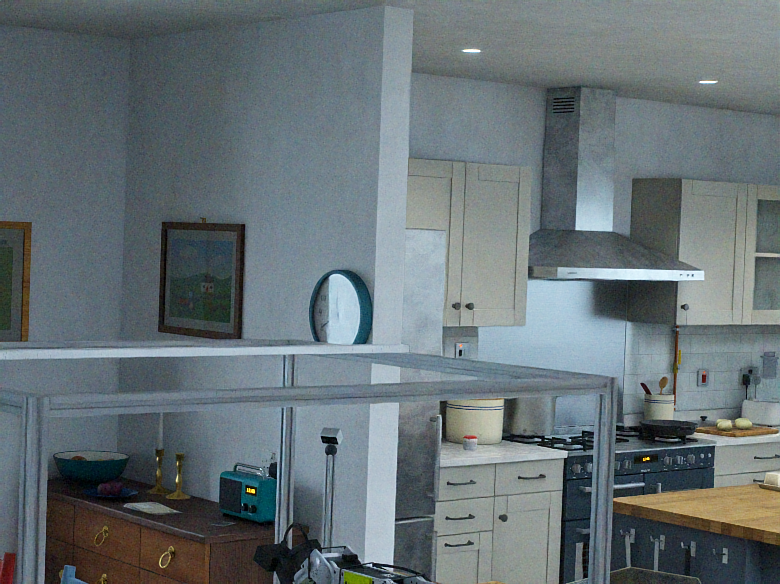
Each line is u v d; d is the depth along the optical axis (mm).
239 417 6052
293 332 5802
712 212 8428
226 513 5800
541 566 7410
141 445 6575
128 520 5795
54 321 6520
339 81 5614
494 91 7904
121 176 6675
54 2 5645
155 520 5687
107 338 6670
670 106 8675
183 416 6341
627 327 8540
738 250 8558
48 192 6478
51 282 6504
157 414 6485
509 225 7562
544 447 7544
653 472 7826
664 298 8345
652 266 7937
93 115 6584
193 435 6286
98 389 6655
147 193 6557
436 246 6789
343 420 5580
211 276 6186
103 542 5954
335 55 5633
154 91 6525
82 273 6586
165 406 2541
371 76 5482
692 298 8363
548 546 7423
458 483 7018
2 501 6416
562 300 8244
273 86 5908
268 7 5579
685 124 8754
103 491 6079
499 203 7517
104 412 2476
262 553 3143
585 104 7954
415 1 5311
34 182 6438
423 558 6823
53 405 2430
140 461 6580
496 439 7587
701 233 8383
